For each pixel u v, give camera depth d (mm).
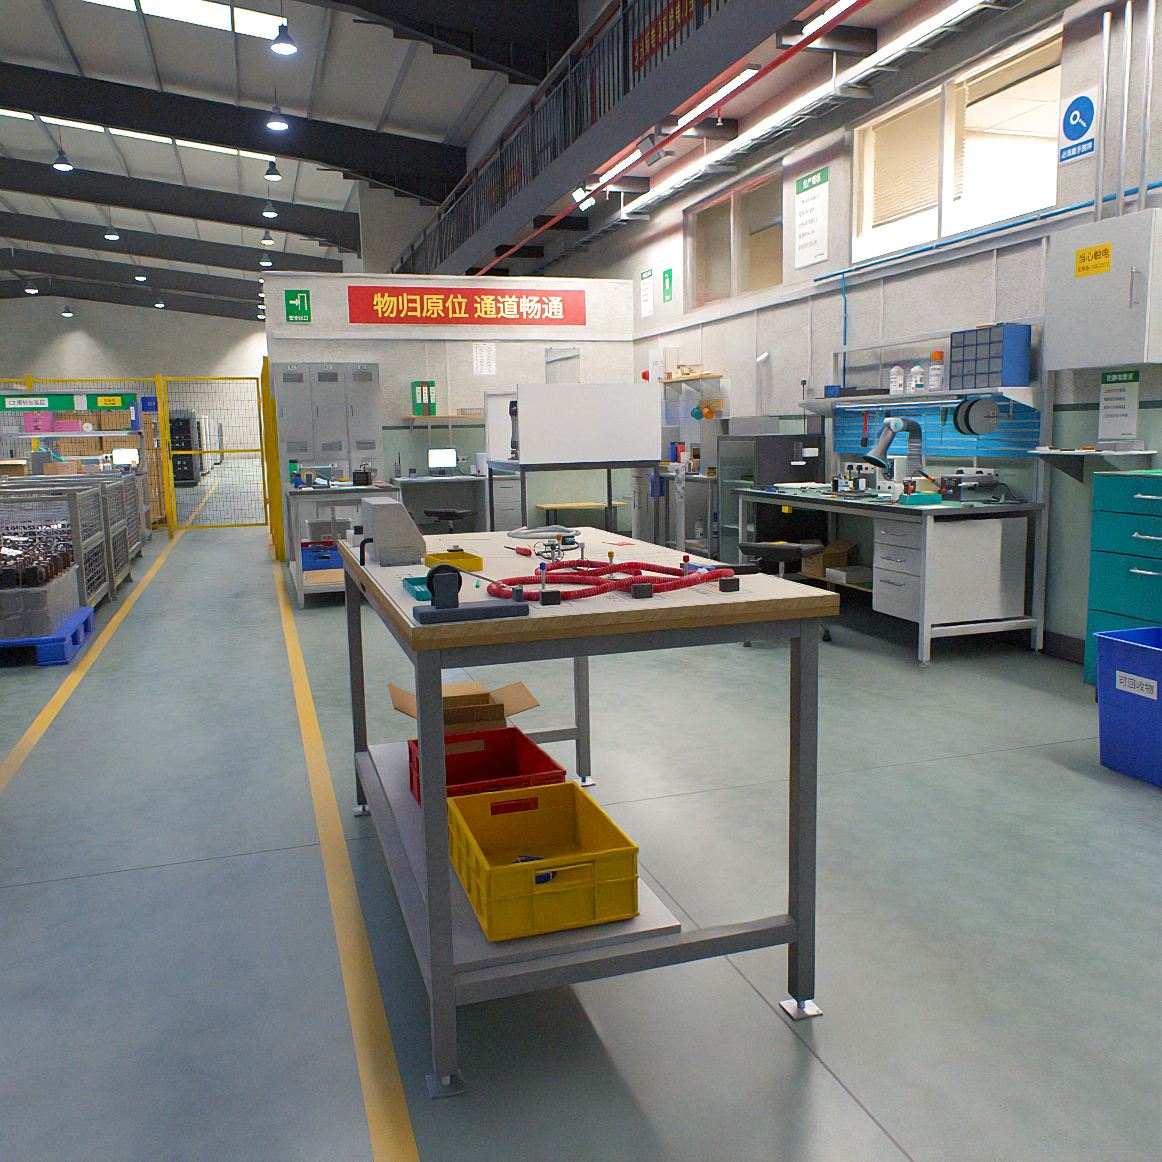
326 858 2838
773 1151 1656
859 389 6539
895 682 4625
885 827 2971
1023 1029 1973
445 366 9756
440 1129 1726
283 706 4445
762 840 2898
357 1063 1912
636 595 1905
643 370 10079
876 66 5813
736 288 8225
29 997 2164
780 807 3145
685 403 9160
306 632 6102
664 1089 1817
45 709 4480
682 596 1922
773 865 2732
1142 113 4380
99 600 6944
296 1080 1866
